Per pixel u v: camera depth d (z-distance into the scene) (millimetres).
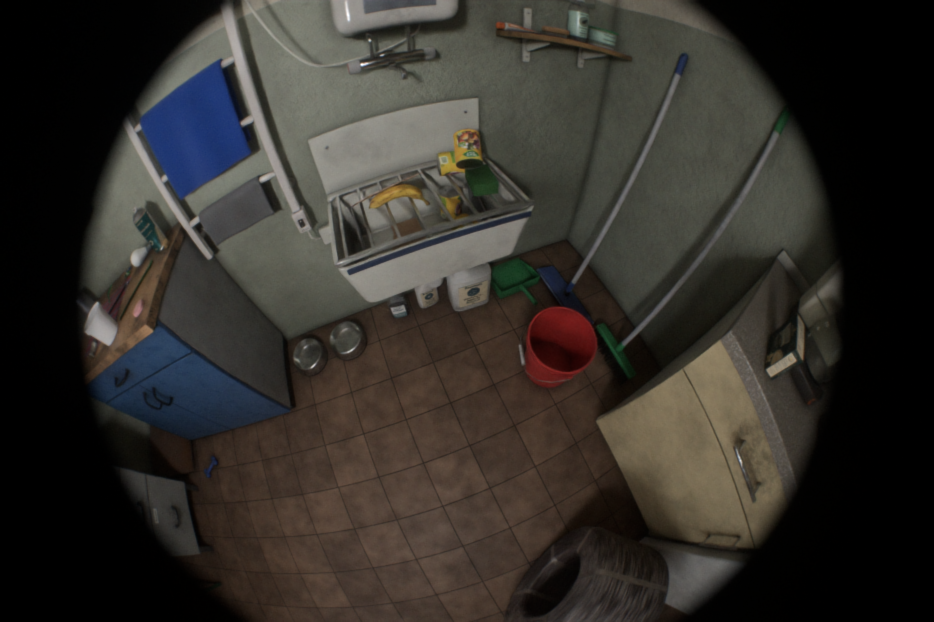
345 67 526
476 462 1013
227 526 713
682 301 941
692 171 667
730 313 576
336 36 431
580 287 1454
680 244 864
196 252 631
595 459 978
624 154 951
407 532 845
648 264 1086
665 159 761
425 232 678
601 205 1247
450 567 754
